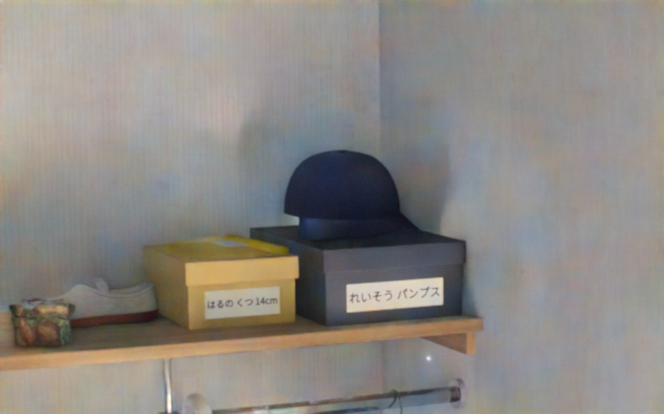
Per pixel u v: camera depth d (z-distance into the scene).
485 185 2.534
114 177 2.711
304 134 2.828
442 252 2.554
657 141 2.097
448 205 2.653
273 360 2.842
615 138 2.189
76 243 2.696
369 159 2.653
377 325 2.505
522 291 2.443
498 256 2.507
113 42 2.691
